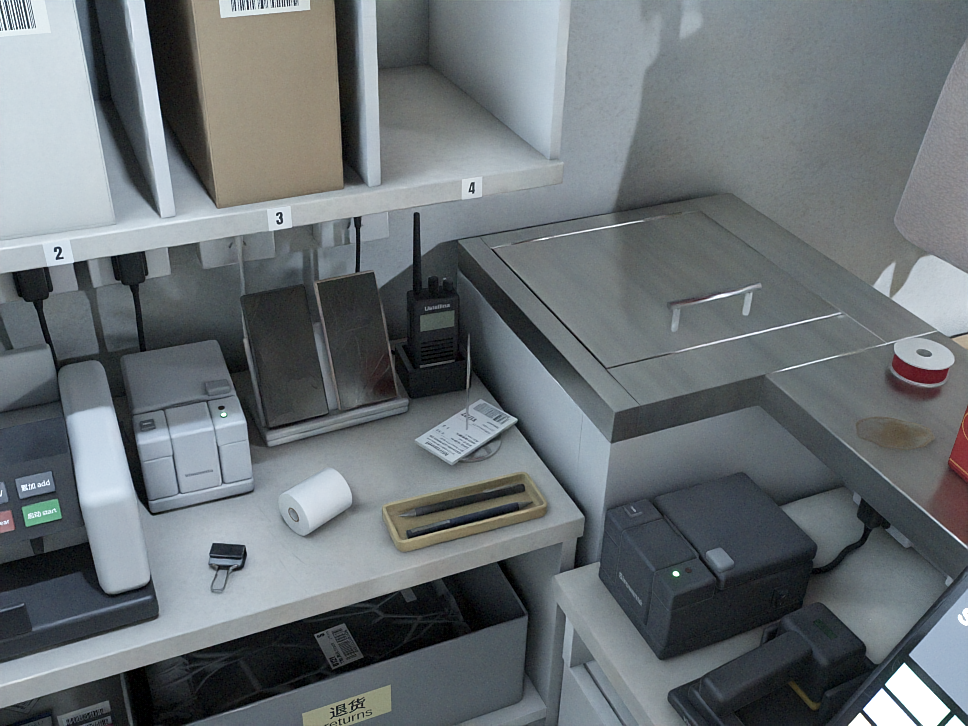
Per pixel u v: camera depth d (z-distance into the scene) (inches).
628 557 39.81
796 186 60.77
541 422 46.95
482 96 42.49
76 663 35.77
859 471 38.42
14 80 29.51
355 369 47.32
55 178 31.37
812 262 51.00
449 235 52.72
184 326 49.30
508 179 37.37
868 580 43.32
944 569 35.43
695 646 39.59
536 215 54.27
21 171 30.88
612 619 41.16
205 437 40.90
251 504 42.80
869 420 40.10
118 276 44.78
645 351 43.84
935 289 71.07
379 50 46.15
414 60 47.07
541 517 42.57
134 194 34.76
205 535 41.20
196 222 33.40
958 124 52.06
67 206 31.95
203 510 42.42
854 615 41.66
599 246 51.88
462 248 51.69
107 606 36.41
